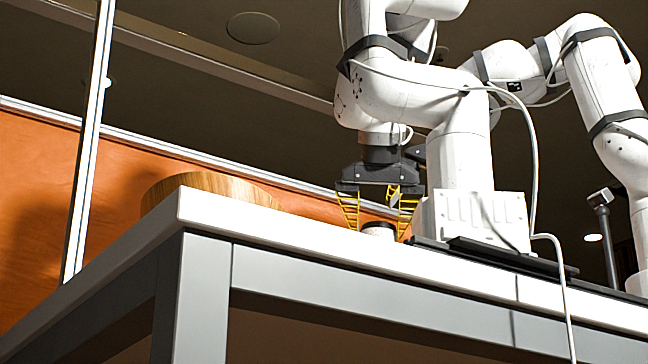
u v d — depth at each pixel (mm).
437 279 908
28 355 1083
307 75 4069
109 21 1298
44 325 1034
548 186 5094
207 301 763
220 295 772
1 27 3763
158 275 797
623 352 1040
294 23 3720
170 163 1926
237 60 2845
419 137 3223
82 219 1159
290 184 2051
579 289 1044
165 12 3659
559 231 5672
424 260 908
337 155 4760
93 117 1229
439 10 1252
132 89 4181
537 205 5324
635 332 1054
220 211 793
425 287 908
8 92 4213
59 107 4330
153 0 3591
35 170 1751
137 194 1854
